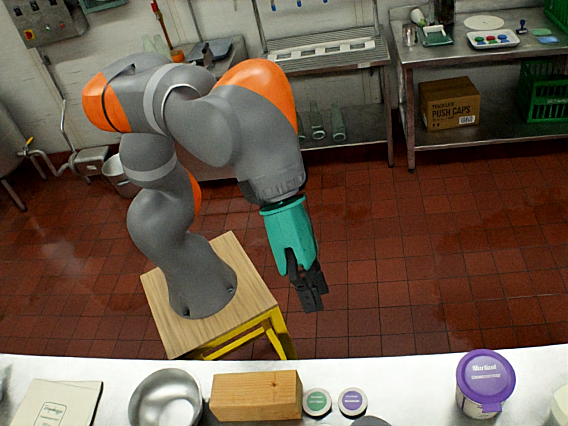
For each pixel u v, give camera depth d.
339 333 2.130
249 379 1.027
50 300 2.649
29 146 3.780
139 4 2.861
